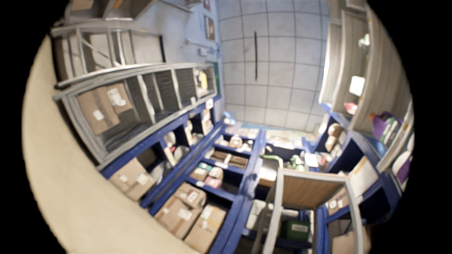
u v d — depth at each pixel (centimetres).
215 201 119.8
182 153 185.3
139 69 61.6
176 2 89.0
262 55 206.8
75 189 13.0
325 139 115.2
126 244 14.4
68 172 14.0
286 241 48.6
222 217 78.1
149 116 87.2
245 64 236.1
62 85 24.0
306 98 206.7
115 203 33.8
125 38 65.6
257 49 204.1
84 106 37.3
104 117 50.6
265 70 222.5
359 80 32.4
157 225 60.0
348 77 47.8
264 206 81.1
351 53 37.0
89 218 10.7
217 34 210.8
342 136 67.2
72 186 12.4
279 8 128.7
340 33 44.3
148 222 50.7
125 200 52.6
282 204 71.1
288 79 207.7
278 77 216.7
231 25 194.1
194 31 146.4
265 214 67.6
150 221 56.5
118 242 12.6
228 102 315.1
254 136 181.0
